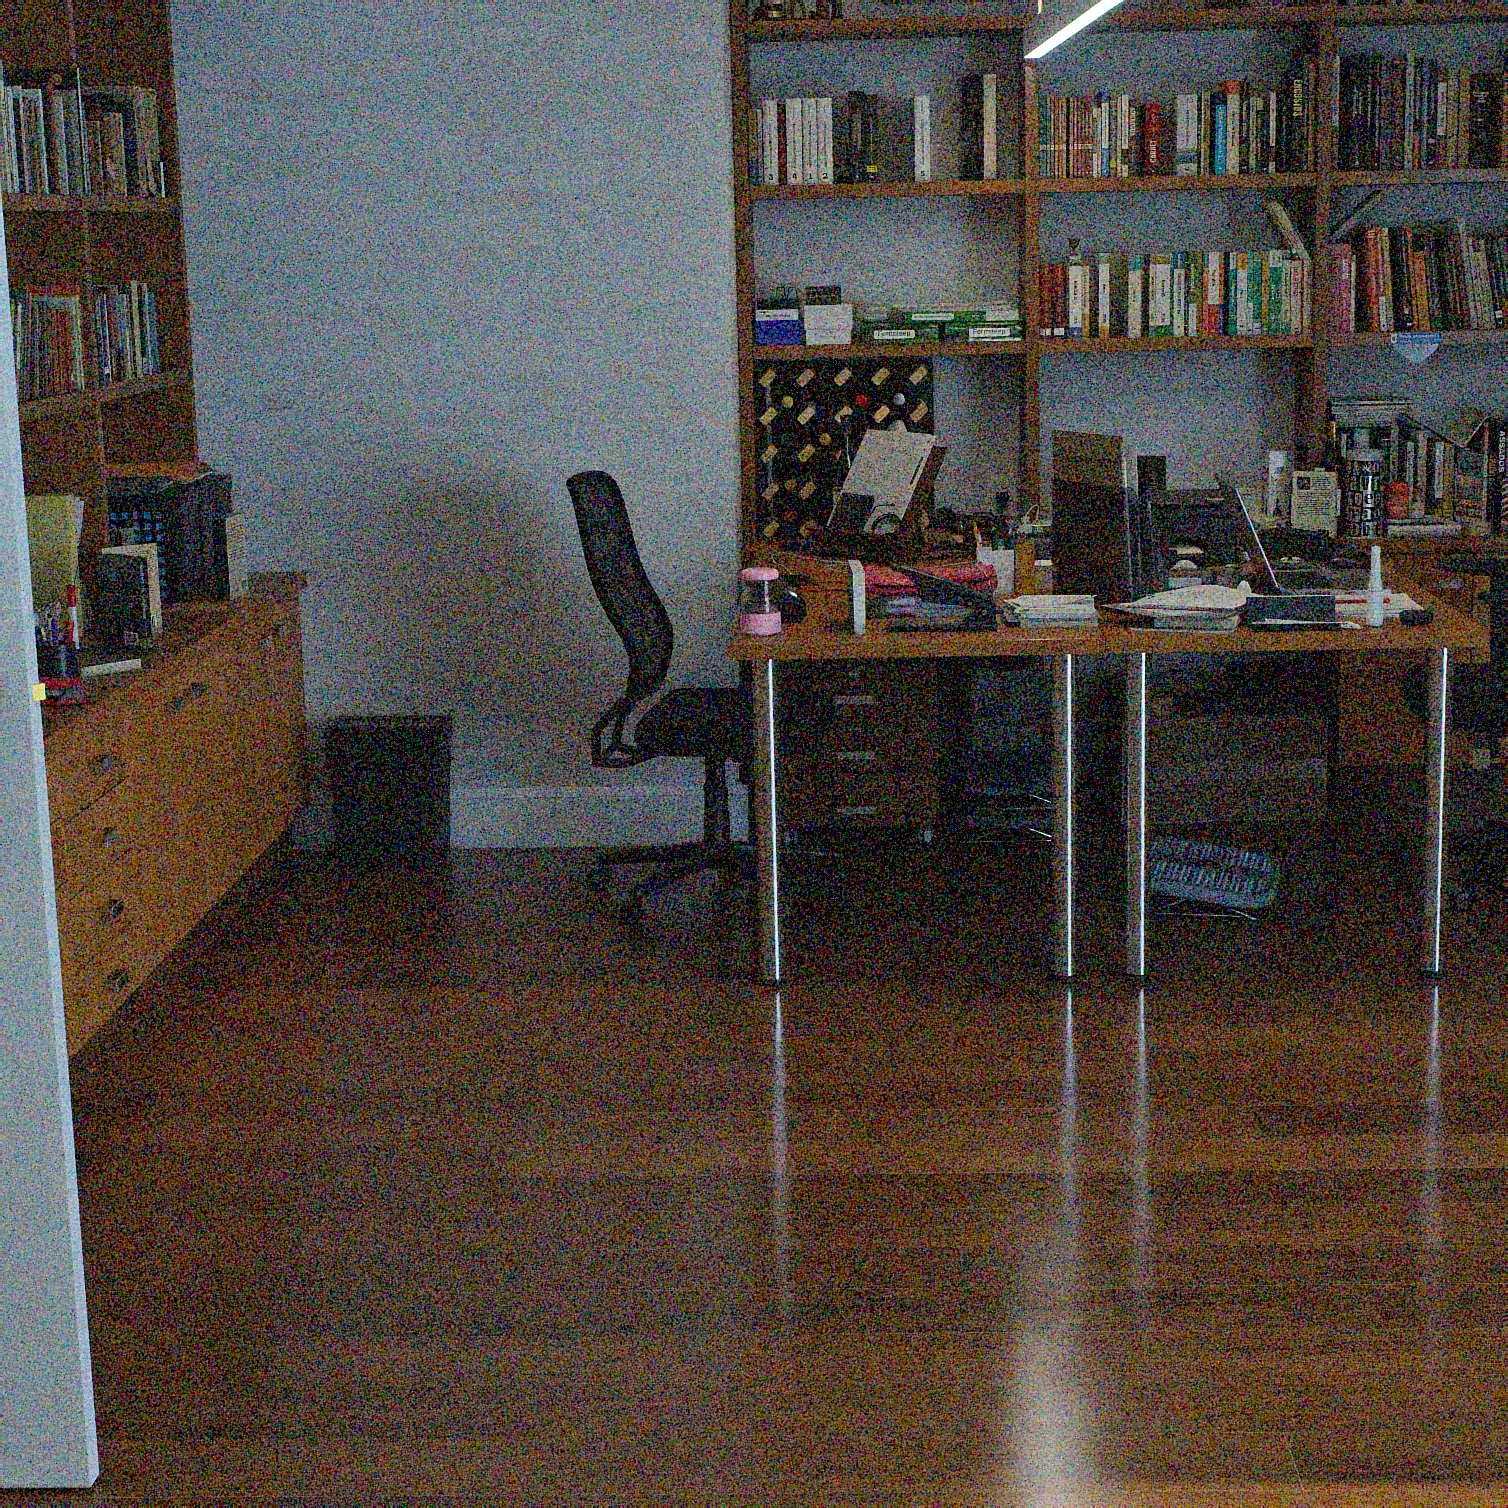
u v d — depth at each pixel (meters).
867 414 7.263
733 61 6.983
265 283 6.737
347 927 6.227
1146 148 7.022
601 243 6.689
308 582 6.881
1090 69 7.252
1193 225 7.322
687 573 6.843
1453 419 7.400
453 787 6.973
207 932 6.091
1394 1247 4.167
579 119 6.632
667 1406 3.668
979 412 7.441
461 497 6.825
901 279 7.377
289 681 6.748
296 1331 3.948
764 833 5.596
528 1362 3.821
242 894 6.439
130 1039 5.400
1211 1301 3.978
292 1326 3.966
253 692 6.346
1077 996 5.541
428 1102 4.967
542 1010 5.532
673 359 6.739
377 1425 3.631
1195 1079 4.995
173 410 6.763
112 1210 4.455
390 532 6.849
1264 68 7.236
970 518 7.354
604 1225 4.337
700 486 6.799
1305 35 7.134
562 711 6.924
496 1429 3.611
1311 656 7.542
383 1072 5.150
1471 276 7.055
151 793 5.423
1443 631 5.407
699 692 6.496
